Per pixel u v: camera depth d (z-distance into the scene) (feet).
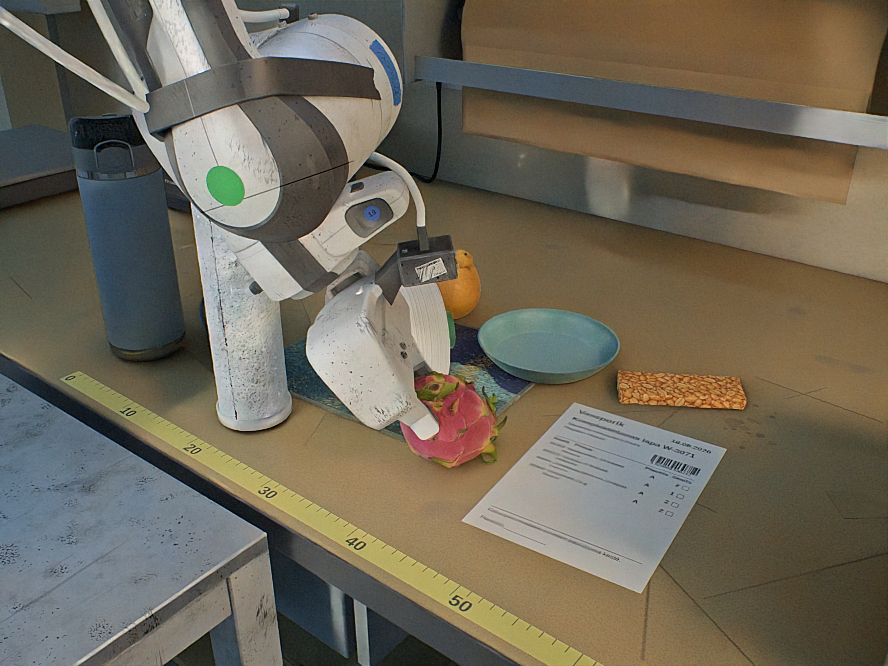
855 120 2.656
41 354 3.011
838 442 2.506
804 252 3.748
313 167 1.508
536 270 3.682
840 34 2.697
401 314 2.317
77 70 1.368
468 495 2.290
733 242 3.940
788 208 3.724
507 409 2.677
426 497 2.283
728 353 3.002
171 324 2.930
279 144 1.470
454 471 2.386
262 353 2.460
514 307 3.348
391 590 1.979
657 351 3.017
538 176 4.488
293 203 1.529
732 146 3.027
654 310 3.319
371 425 1.916
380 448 2.488
